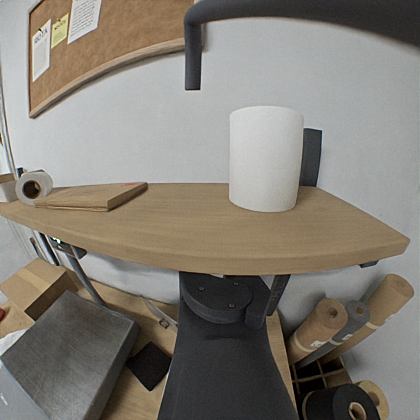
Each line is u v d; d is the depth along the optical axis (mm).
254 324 65
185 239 101
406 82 152
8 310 221
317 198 188
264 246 91
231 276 151
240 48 215
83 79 232
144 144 313
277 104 256
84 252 289
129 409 136
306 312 494
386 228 91
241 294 89
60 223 110
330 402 111
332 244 85
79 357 175
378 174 267
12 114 287
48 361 132
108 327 287
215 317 71
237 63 231
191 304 83
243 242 97
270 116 111
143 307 471
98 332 261
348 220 117
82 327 256
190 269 92
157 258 92
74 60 213
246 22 185
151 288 506
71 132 312
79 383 123
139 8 163
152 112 285
